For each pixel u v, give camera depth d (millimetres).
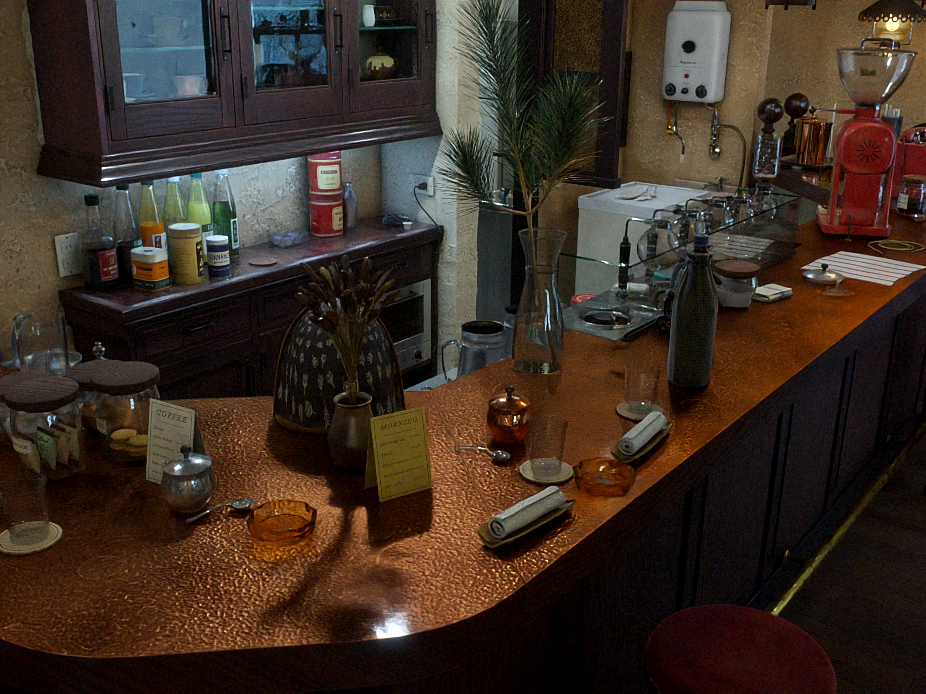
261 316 3108
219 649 1199
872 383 3560
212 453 1705
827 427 3202
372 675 1239
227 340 3018
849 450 3500
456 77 3496
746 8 4725
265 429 1801
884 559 3350
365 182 3771
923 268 2936
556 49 4489
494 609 1294
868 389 3532
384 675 1243
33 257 2768
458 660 1279
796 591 2796
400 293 3631
